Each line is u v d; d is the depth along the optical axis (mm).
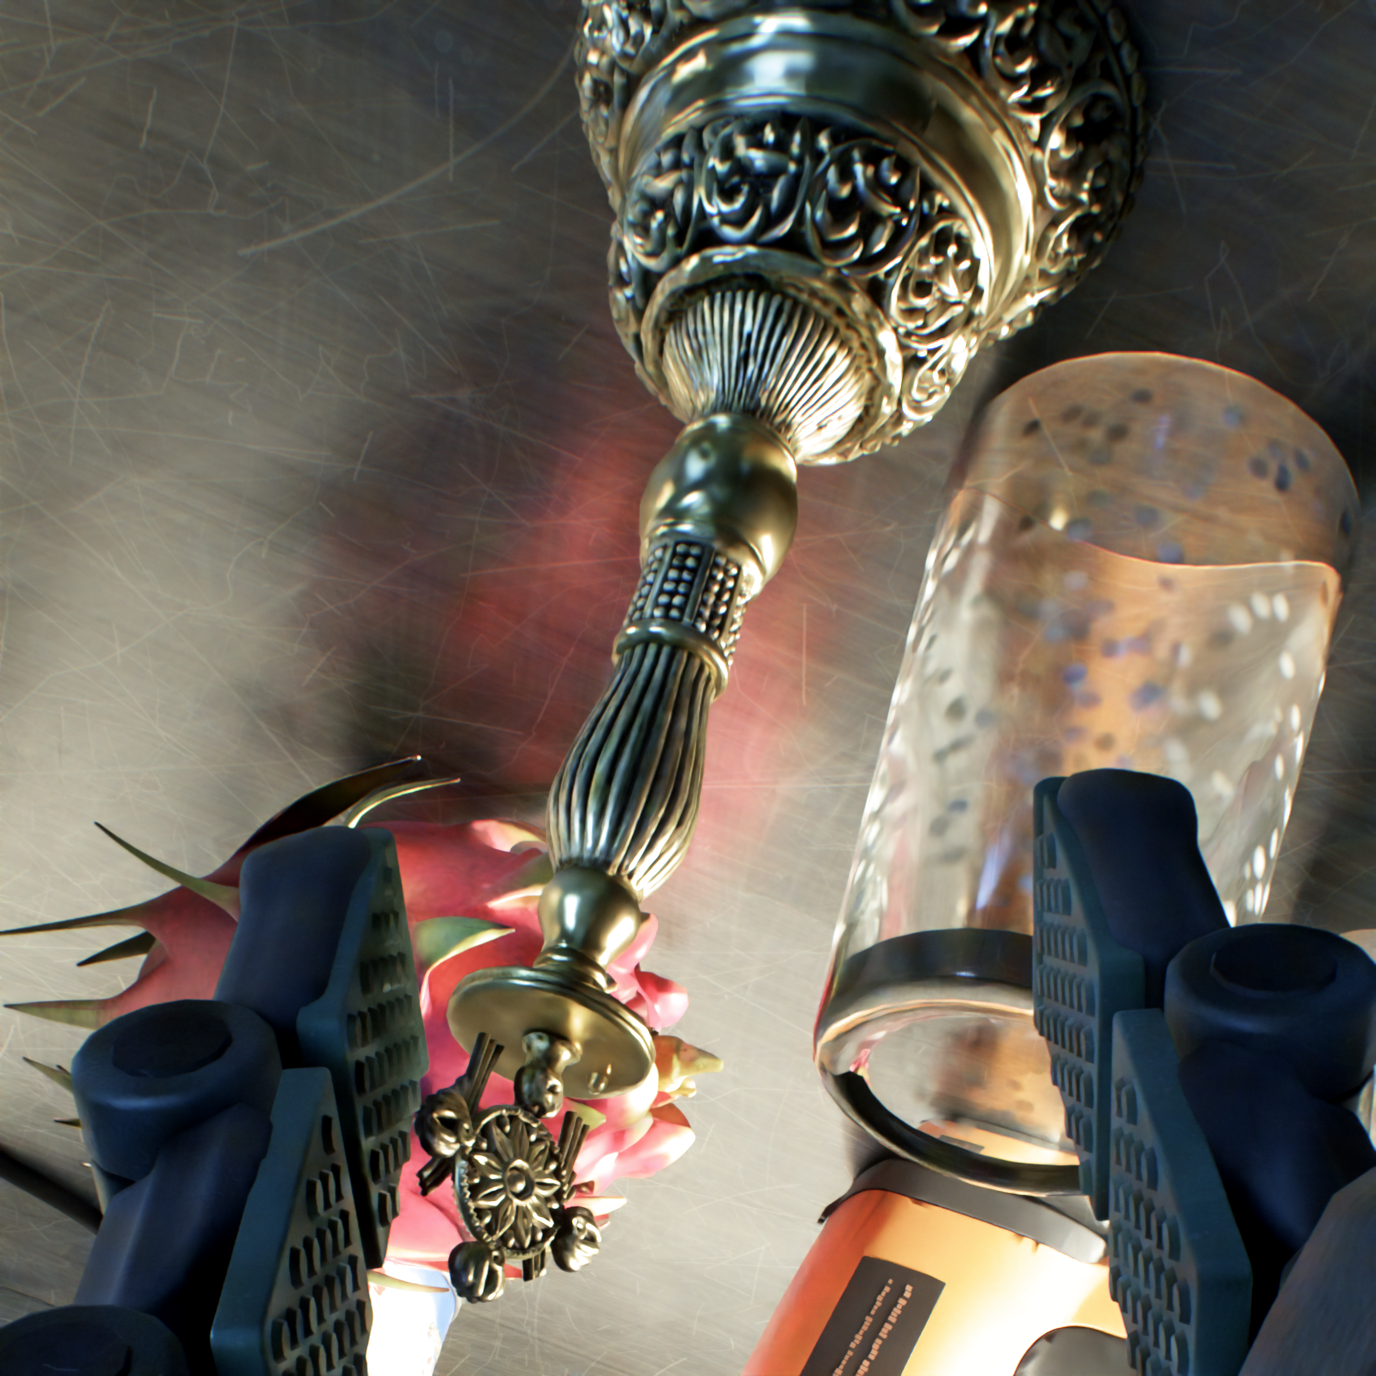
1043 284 342
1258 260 350
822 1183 605
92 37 371
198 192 391
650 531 307
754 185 308
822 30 312
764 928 520
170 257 404
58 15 369
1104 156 328
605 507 426
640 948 482
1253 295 355
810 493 411
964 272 319
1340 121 328
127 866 566
